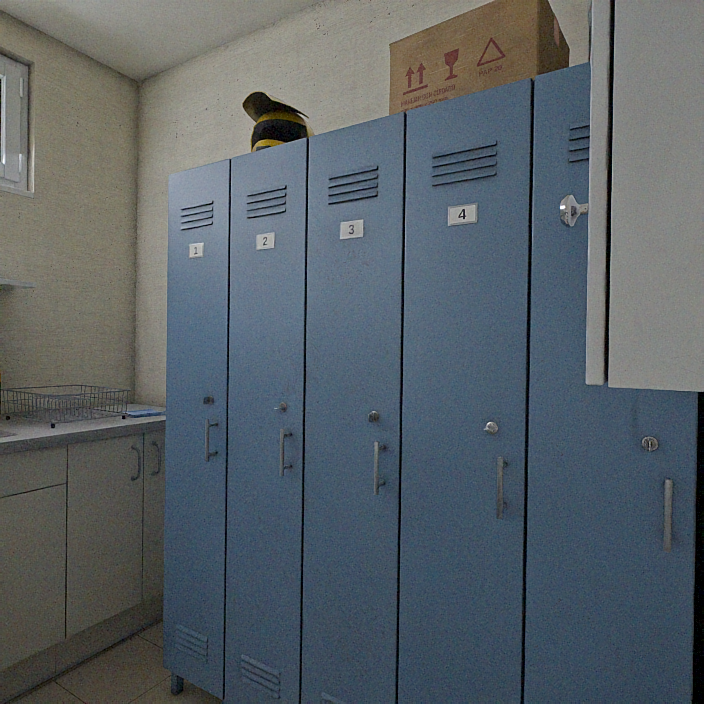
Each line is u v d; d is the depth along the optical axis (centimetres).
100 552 184.6
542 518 102.1
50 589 169.4
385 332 121.8
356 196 126.1
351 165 127.2
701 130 42.3
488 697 108.1
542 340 102.2
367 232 124.6
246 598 146.6
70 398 190.8
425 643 116.0
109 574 187.8
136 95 255.6
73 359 230.0
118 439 190.1
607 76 46.3
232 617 149.7
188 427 160.4
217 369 153.3
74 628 176.7
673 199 43.4
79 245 231.6
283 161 139.3
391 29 177.6
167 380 166.1
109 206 244.0
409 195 118.4
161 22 208.8
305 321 135.7
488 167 108.3
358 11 185.0
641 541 92.7
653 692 91.7
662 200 43.8
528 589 103.6
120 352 250.2
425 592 116.0
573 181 99.1
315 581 133.1
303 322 135.4
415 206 117.6
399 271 119.8
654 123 44.2
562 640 100.1
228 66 221.4
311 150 134.1
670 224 43.5
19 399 203.9
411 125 118.2
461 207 111.3
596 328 46.7
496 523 107.2
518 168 104.9
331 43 191.5
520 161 104.6
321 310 132.2
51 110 220.0
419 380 117.0
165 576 166.4
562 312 100.2
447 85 124.7
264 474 142.9
